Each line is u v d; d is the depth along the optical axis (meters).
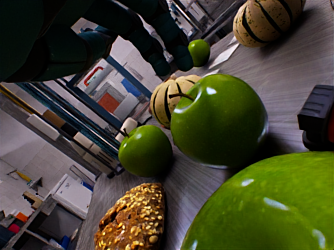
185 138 0.142
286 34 0.275
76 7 0.072
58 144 0.731
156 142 0.259
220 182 0.170
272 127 0.165
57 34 0.064
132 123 0.596
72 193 3.539
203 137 0.132
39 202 2.865
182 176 0.230
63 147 0.736
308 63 0.187
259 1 0.258
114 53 4.873
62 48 0.066
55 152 4.545
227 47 0.517
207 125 0.130
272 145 0.151
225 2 2.734
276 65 0.235
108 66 1.183
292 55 0.222
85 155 0.507
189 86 0.265
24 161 4.373
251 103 0.130
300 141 0.134
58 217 3.180
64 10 0.065
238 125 0.127
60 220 3.190
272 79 0.220
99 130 0.368
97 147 0.509
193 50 0.554
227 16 2.702
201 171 0.205
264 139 0.142
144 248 0.160
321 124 0.099
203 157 0.141
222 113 0.127
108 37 0.114
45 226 3.129
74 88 1.124
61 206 3.072
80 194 3.730
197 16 3.379
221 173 0.177
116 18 0.104
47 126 0.640
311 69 0.178
